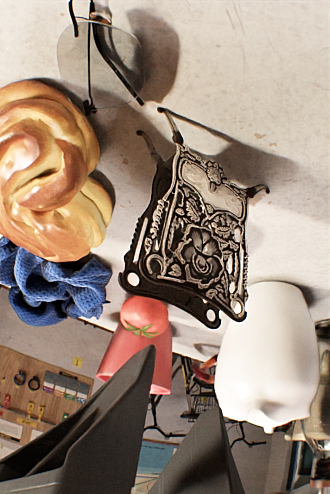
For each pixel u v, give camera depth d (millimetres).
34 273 342
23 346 2843
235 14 113
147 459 3051
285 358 249
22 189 186
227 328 305
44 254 238
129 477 72
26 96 153
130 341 411
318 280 296
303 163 183
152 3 114
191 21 121
